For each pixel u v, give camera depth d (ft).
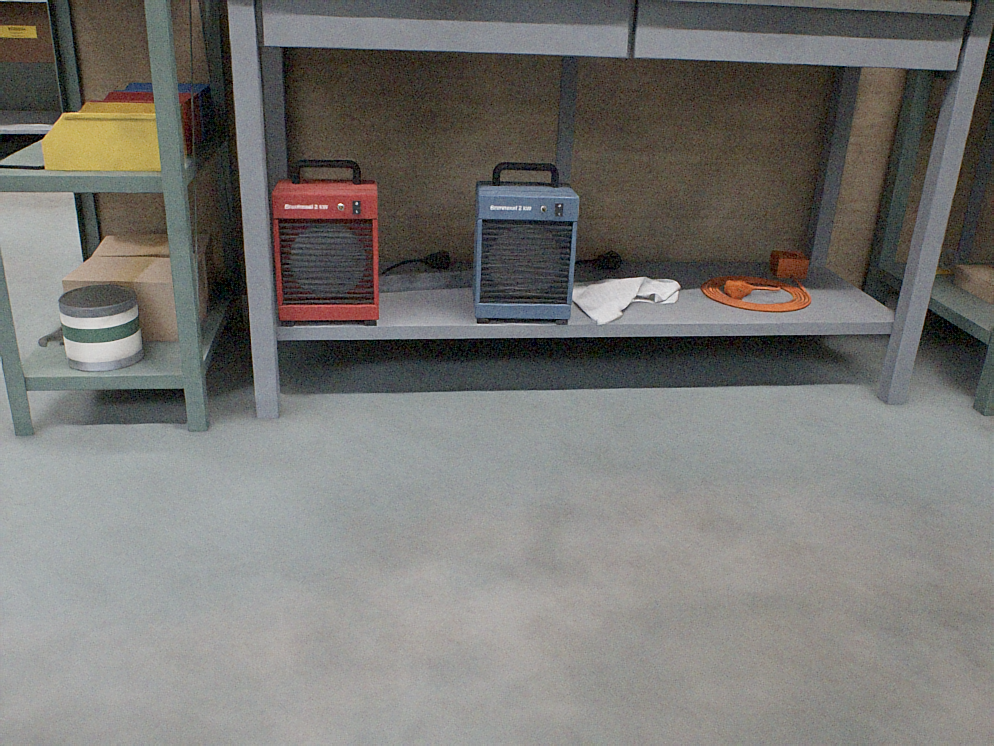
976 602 4.491
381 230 7.431
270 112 6.700
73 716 3.572
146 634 4.035
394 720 3.633
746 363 7.261
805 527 5.070
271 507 5.038
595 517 5.081
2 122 13.429
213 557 4.588
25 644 3.937
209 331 6.363
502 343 7.442
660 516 5.118
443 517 5.019
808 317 6.560
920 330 6.422
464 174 7.336
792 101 7.449
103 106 5.535
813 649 4.126
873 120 7.604
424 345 7.333
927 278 6.261
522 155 7.336
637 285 6.767
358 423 6.021
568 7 5.245
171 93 4.989
